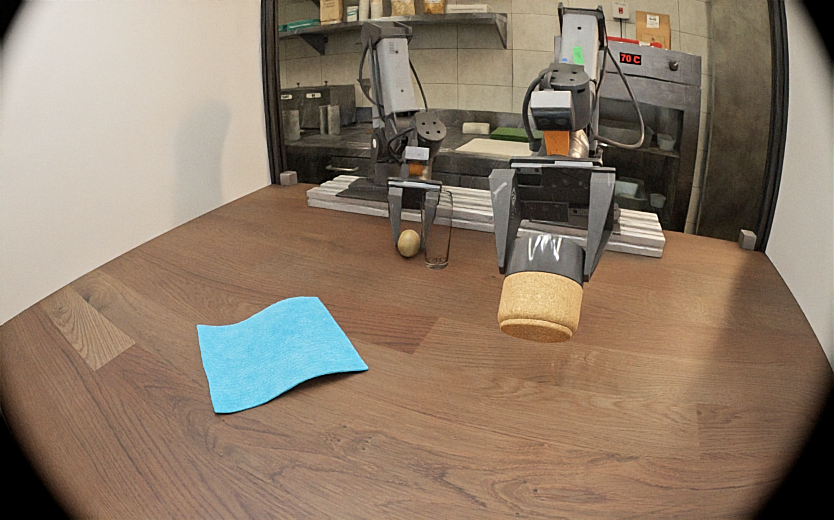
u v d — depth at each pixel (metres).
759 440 0.280
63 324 0.511
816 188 0.467
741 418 0.323
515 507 0.294
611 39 1.317
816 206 0.467
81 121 0.629
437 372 0.480
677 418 0.357
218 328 0.546
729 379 0.390
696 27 1.489
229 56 0.998
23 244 0.525
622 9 1.614
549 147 0.432
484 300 0.629
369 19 1.973
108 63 0.657
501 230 0.410
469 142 1.758
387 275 0.710
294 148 1.897
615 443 0.346
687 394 0.388
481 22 1.929
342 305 0.623
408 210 0.944
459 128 2.203
